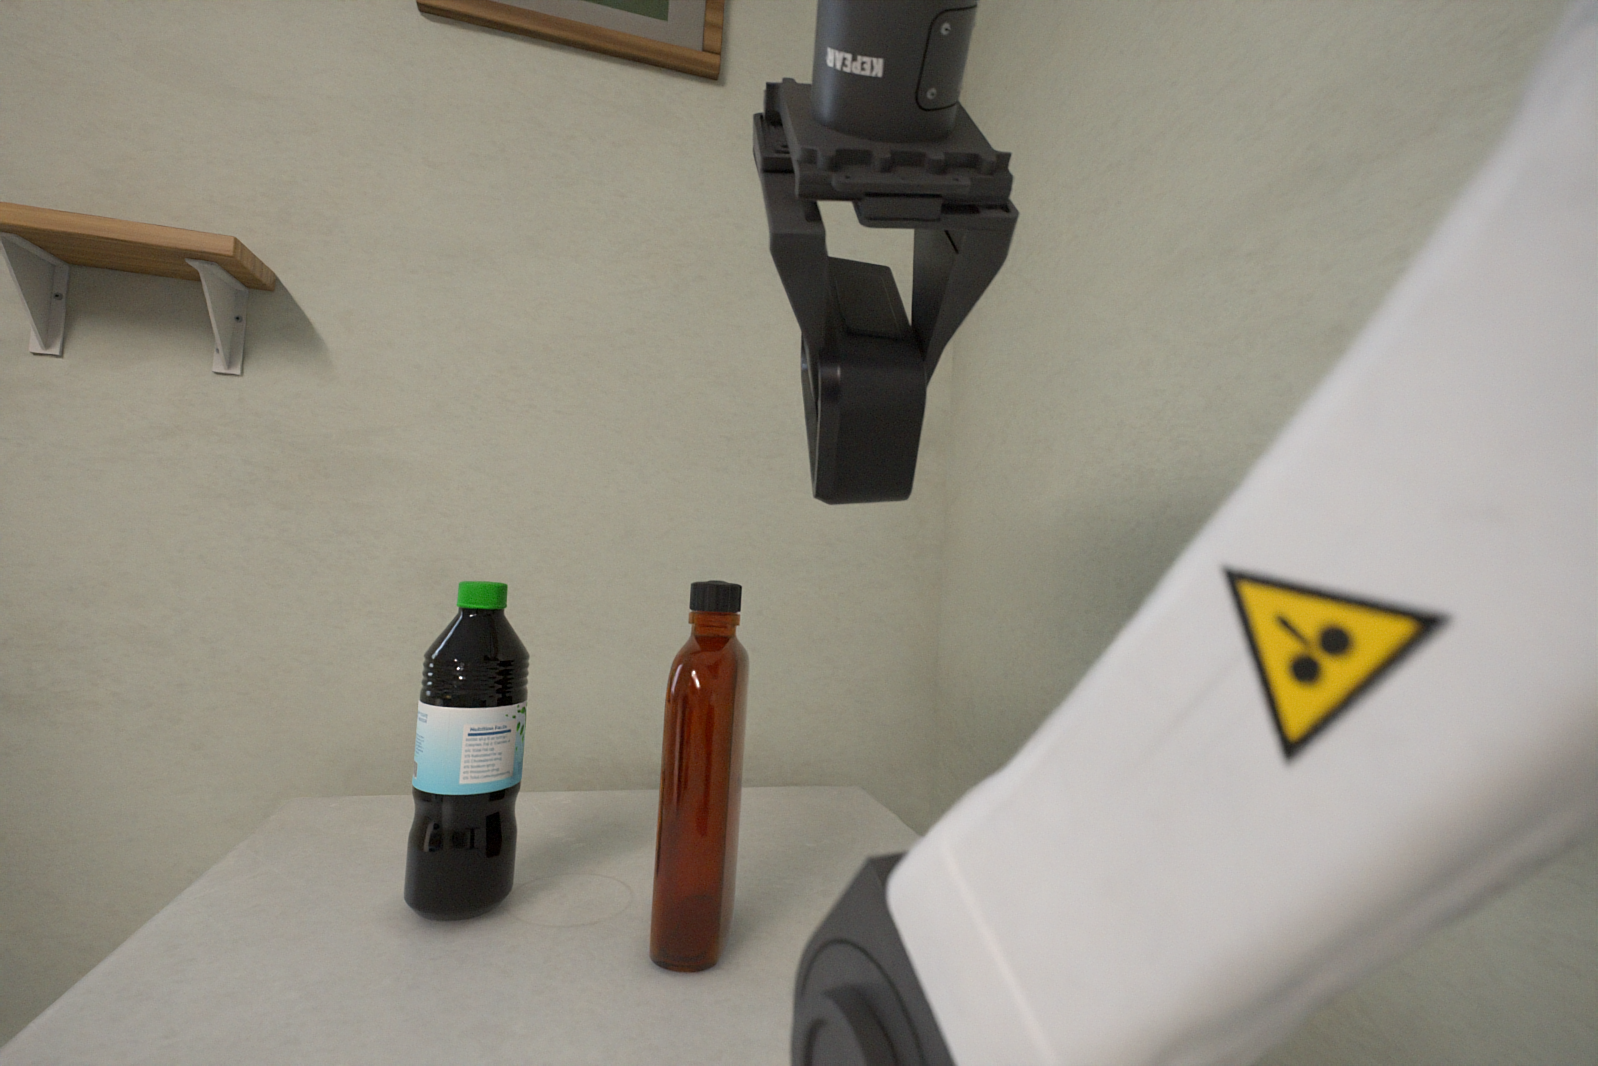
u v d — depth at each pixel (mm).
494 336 772
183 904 464
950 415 907
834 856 604
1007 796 146
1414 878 94
